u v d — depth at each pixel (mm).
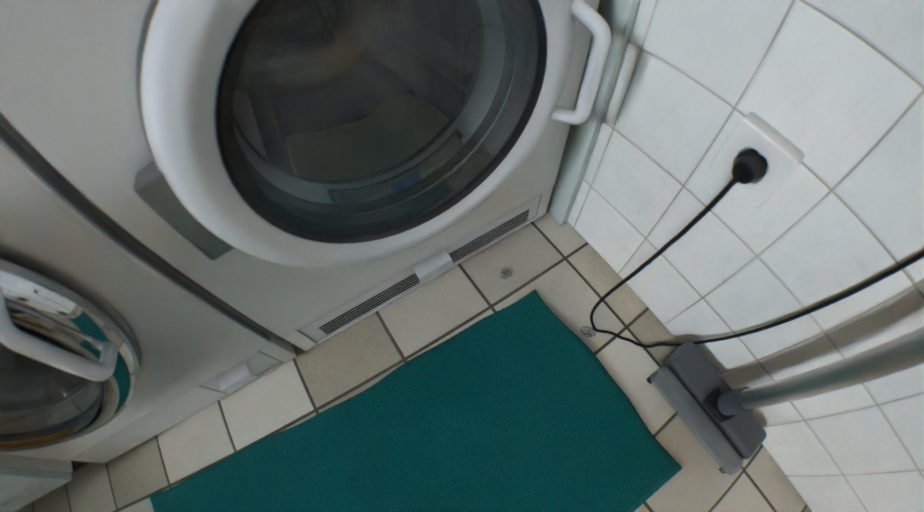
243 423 543
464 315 668
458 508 474
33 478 263
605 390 569
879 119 181
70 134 151
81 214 195
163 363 380
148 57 144
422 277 605
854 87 191
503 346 622
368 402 566
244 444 521
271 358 557
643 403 562
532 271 717
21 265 160
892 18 128
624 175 551
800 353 365
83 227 199
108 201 205
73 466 410
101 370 217
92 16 116
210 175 220
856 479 292
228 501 450
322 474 497
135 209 228
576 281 702
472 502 479
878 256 227
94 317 234
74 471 420
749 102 303
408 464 514
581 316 661
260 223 289
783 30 225
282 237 318
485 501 480
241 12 157
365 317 648
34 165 146
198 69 162
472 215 591
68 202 181
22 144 134
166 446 498
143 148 202
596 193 641
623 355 614
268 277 404
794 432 408
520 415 556
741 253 409
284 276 422
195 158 201
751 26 252
